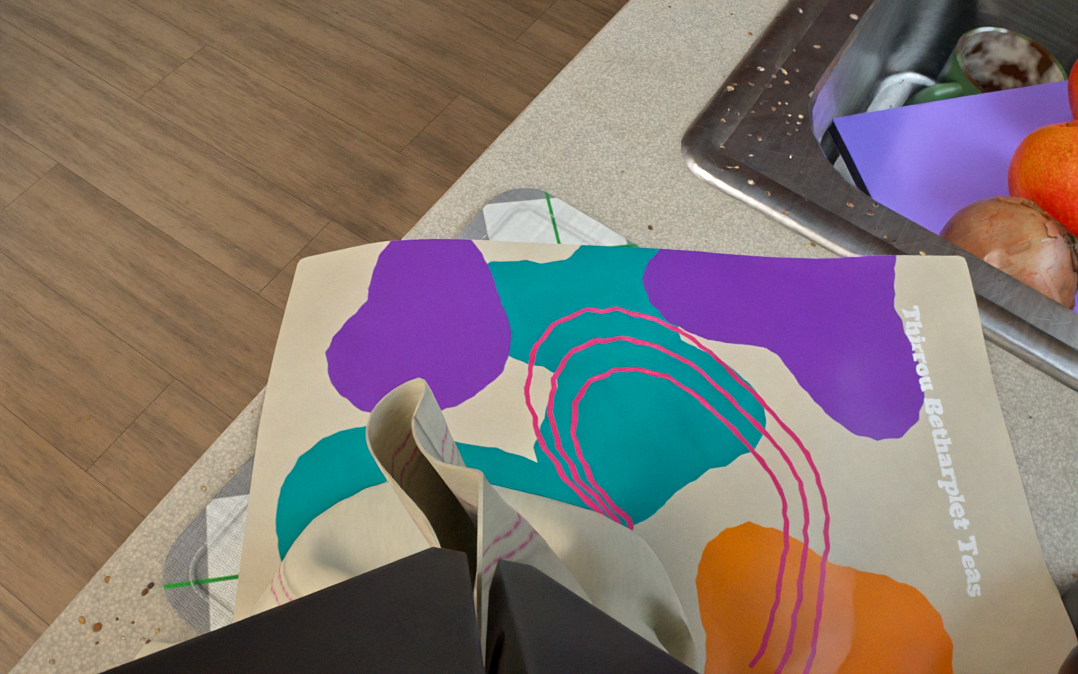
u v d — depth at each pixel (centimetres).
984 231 43.1
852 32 45.0
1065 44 63.2
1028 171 47.0
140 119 154.7
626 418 32.6
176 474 123.6
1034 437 34.3
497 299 34.6
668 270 36.1
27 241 140.0
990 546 31.8
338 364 32.5
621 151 39.4
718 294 35.8
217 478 30.3
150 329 134.4
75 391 128.1
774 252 37.5
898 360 35.4
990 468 33.4
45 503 119.5
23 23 164.1
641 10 44.3
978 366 35.5
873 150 53.1
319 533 27.7
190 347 133.6
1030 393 35.3
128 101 156.5
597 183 38.4
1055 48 63.8
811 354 34.8
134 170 149.0
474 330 33.8
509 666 8.7
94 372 130.0
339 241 145.8
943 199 51.6
